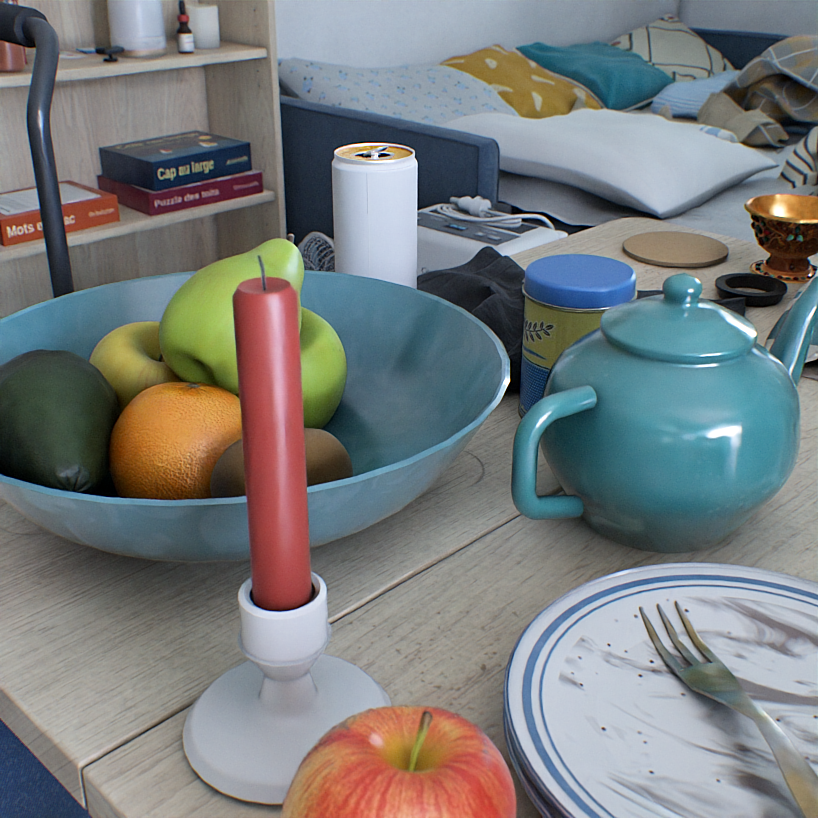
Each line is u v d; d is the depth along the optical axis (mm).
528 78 3008
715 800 377
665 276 932
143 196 2312
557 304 624
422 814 310
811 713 417
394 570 528
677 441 492
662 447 493
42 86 729
